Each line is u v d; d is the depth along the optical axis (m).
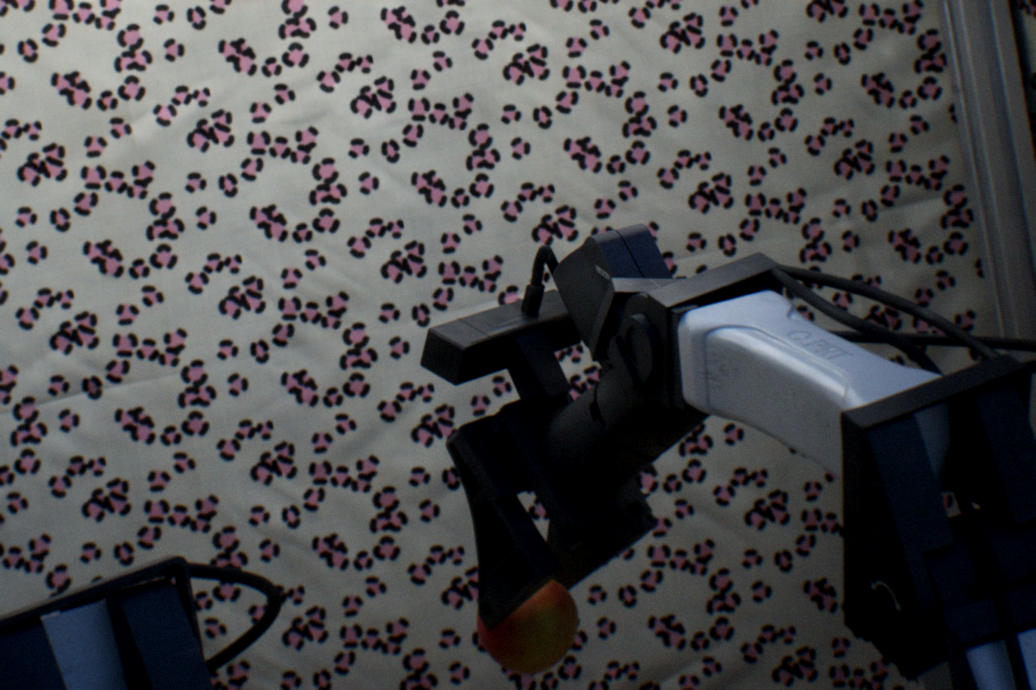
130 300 2.120
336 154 2.153
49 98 2.106
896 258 2.284
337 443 2.163
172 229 2.121
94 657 1.319
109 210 2.116
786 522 2.251
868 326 1.561
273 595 1.415
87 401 2.119
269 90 2.145
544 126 2.206
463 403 2.184
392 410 2.166
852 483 1.462
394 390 2.165
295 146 2.149
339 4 2.150
